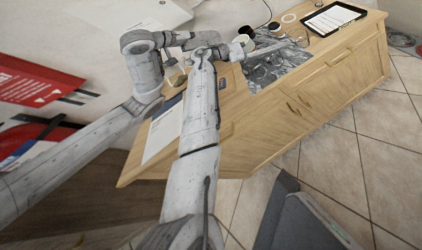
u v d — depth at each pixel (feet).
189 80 1.221
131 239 2.521
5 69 1.635
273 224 1.995
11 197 0.821
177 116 1.752
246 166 2.369
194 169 0.732
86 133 1.158
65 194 2.069
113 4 1.627
